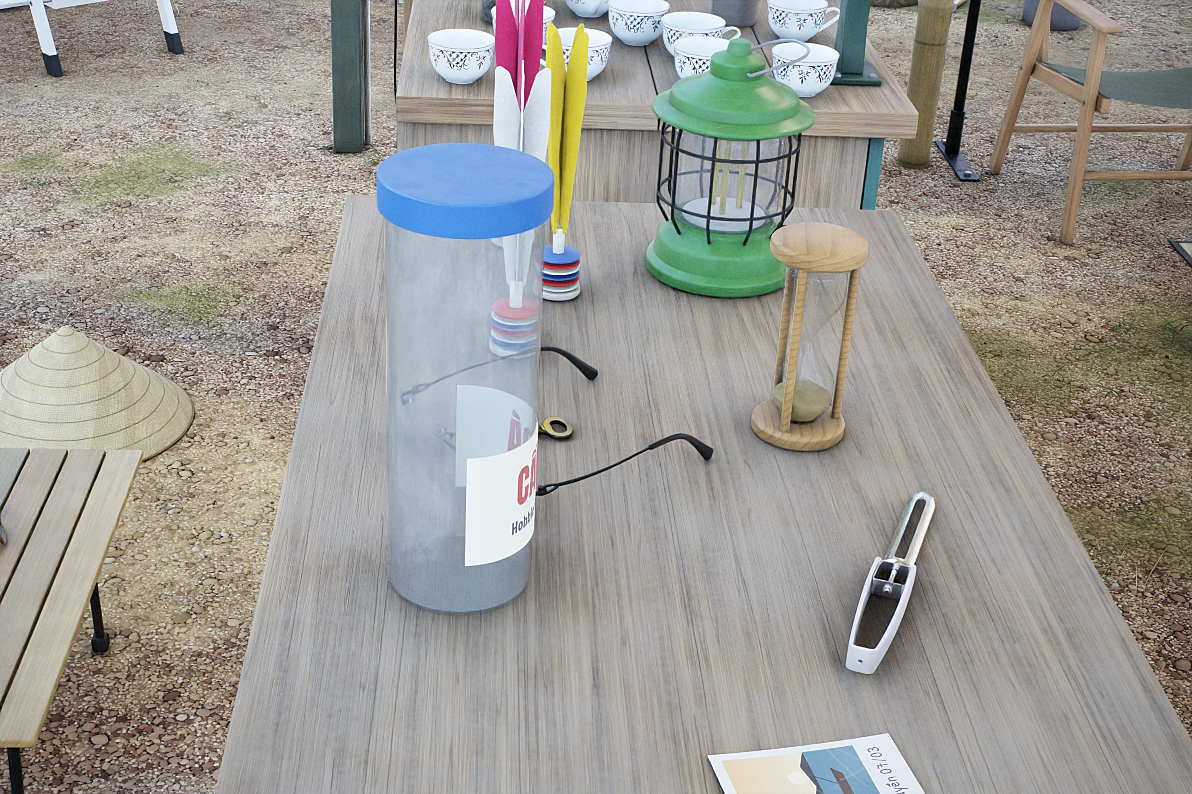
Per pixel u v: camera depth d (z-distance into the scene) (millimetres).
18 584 2059
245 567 2669
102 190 4055
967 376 1143
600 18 2442
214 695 2383
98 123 4476
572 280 1216
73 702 2353
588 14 2435
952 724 810
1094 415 3272
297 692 807
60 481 2275
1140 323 3665
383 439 1027
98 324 3411
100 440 2918
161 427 2999
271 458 2973
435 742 780
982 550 949
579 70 1144
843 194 2204
